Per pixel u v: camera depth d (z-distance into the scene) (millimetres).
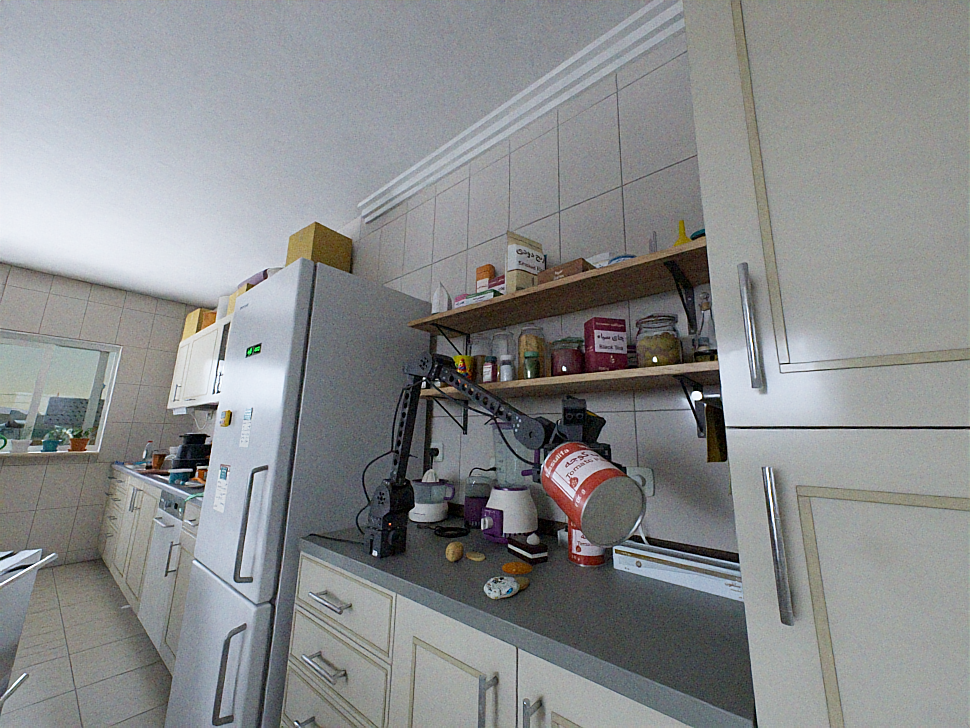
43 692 1816
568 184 1496
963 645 368
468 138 1865
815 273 486
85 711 1695
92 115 1815
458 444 1643
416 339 1741
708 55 622
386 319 1625
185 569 1896
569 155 1517
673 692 501
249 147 1992
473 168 1890
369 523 1056
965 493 382
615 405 1227
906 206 443
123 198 2453
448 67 1541
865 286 454
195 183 2289
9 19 1403
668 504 1081
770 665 452
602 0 1299
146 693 1812
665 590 827
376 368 1559
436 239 1989
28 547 3384
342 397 1430
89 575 3270
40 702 1750
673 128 1258
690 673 536
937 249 422
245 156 2057
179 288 3970
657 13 1309
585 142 1478
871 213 461
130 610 2642
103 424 3888
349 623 976
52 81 1644
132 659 2078
